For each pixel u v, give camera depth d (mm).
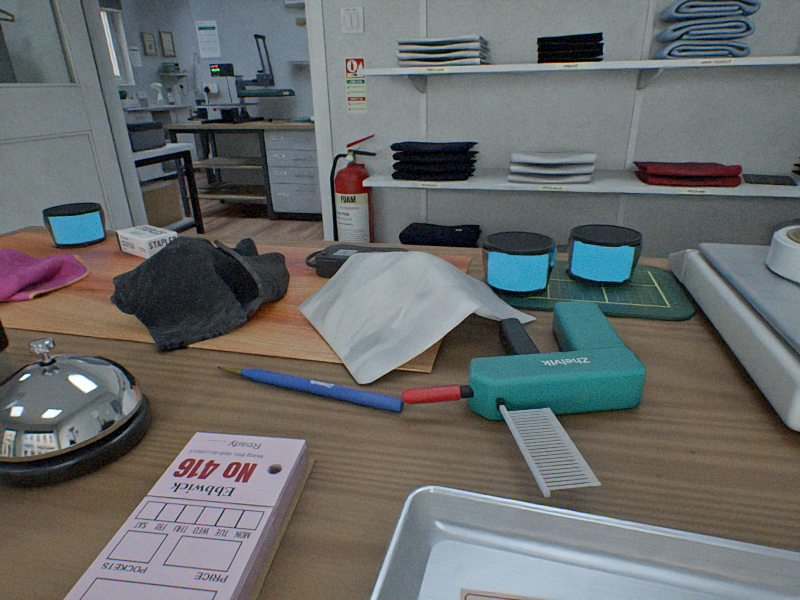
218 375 355
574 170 1590
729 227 1834
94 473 266
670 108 1733
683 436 284
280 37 4538
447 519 223
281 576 208
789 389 275
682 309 431
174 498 229
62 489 256
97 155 2211
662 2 1625
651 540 202
